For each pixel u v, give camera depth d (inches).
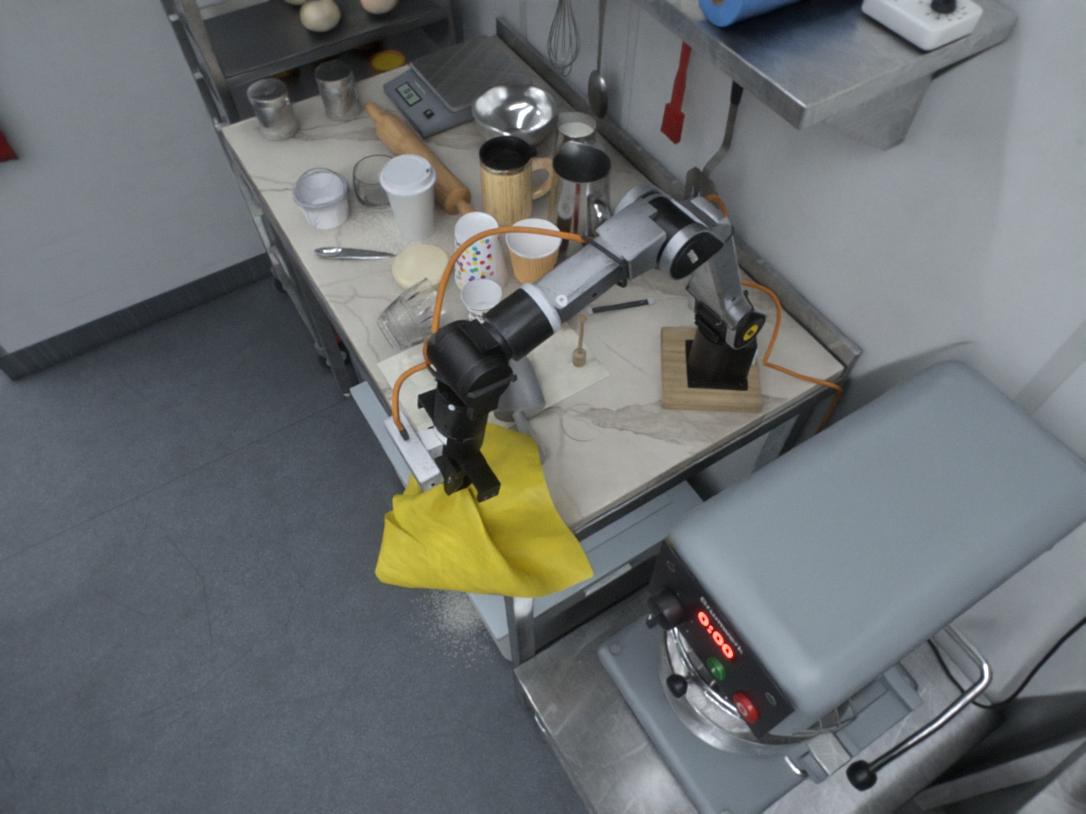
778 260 48.34
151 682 71.40
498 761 67.61
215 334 94.64
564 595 61.17
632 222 30.18
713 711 45.57
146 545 79.04
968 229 35.54
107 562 78.01
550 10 58.40
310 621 74.60
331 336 80.13
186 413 88.13
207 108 74.98
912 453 30.61
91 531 79.92
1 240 78.30
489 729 69.08
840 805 46.31
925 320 40.19
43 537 79.55
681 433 43.67
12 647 73.22
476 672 71.88
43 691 70.96
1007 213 33.50
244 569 77.58
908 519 29.00
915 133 35.69
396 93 60.08
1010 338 36.21
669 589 31.34
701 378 44.62
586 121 53.48
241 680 71.49
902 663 51.00
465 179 55.81
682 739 46.73
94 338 92.49
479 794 66.15
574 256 30.06
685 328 47.05
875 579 27.68
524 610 47.83
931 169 35.81
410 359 46.60
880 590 27.45
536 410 43.65
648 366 46.33
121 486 82.87
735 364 43.40
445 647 73.18
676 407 44.39
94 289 87.94
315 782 66.68
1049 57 29.16
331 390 89.91
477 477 32.29
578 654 51.35
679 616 30.79
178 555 78.43
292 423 87.36
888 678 40.13
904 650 27.27
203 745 68.36
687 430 43.78
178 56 74.66
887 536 28.62
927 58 28.01
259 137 58.52
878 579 27.68
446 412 30.45
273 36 65.23
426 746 68.29
